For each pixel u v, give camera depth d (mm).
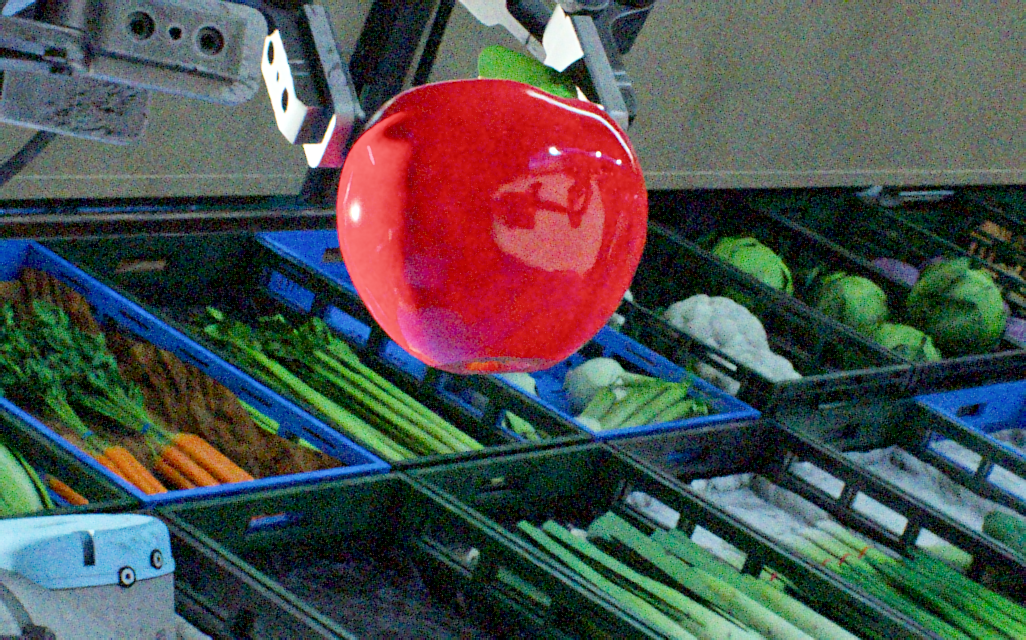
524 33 761
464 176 664
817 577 3297
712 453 3698
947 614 3503
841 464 3734
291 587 3006
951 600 3551
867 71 4848
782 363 3969
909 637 3233
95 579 1057
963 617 3506
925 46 4969
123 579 1063
